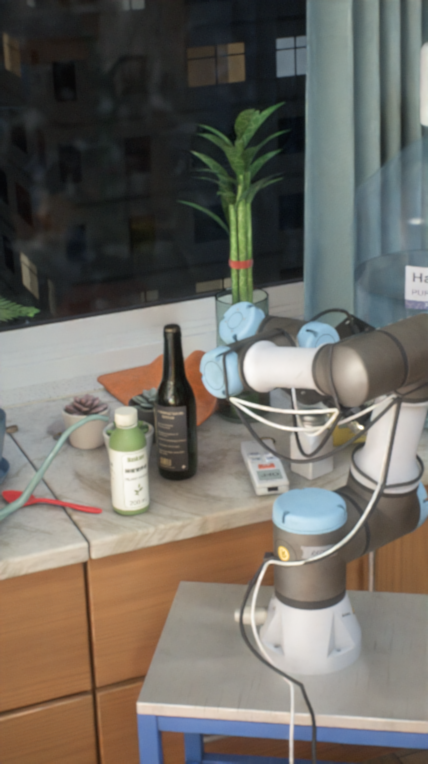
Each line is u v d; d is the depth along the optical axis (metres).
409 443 1.904
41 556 2.091
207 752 2.349
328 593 1.905
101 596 2.180
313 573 1.889
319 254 2.591
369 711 1.847
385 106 2.512
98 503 2.218
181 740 2.322
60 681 2.203
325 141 2.518
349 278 2.555
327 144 2.517
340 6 2.416
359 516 1.919
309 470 2.260
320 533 1.869
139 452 2.146
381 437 1.904
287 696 1.881
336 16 2.429
